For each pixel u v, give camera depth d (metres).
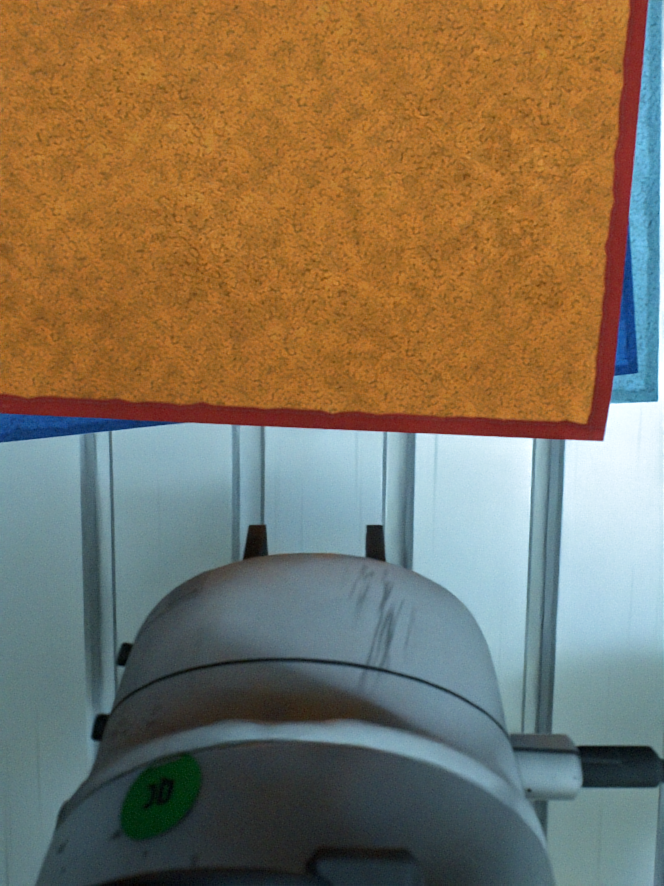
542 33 0.225
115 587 0.249
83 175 0.227
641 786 0.129
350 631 0.126
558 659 0.255
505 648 0.254
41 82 0.224
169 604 0.143
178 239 0.230
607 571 0.252
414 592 0.140
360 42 0.225
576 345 0.236
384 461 0.247
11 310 0.231
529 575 0.253
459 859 0.086
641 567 0.252
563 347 0.236
